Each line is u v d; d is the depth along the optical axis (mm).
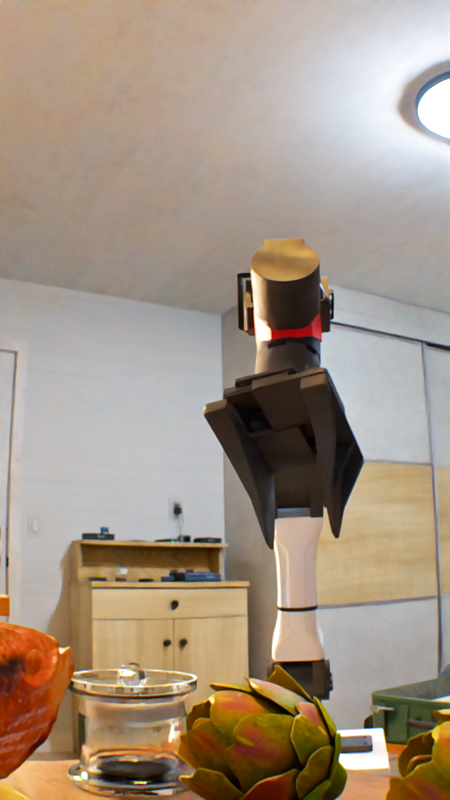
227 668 3252
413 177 2720
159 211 2994
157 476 3751
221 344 4151
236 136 2468
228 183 2784
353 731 950
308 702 420
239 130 2432
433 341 4041
